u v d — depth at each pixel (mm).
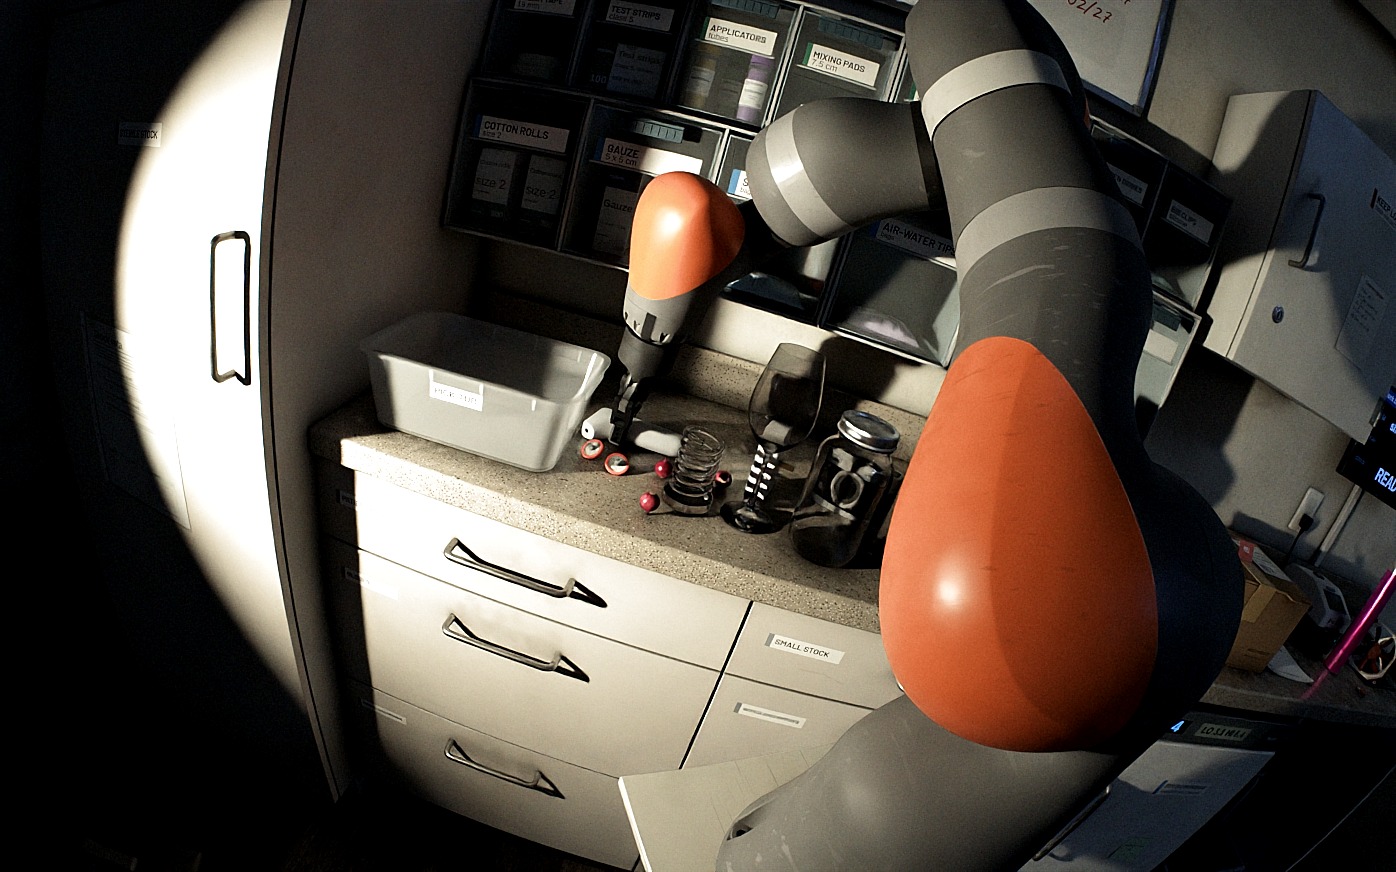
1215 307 775
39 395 1254
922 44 373
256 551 690
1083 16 744
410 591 795
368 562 786
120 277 549
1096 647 217
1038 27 339
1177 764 765
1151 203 733
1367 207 564
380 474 701
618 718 839
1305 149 564
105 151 480
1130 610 216
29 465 1255
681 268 667
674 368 1101
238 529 680
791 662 751
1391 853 987
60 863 456
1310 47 641
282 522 685
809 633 728
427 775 1001
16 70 779
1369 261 597
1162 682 218
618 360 1109
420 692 889
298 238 568
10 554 1116
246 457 626
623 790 513
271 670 801
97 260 544
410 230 797
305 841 944
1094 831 853
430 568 770
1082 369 264
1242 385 956
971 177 361
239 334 558
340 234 641
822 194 524
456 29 691
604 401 994
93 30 411
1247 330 699
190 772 946
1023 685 223
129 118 461
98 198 507
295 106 479
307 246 588
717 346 1094
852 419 695
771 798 476
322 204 587
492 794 989
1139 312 292
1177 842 865
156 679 932
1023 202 327
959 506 259
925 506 278
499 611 783
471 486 689
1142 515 228
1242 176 716
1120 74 773
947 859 309
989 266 341
